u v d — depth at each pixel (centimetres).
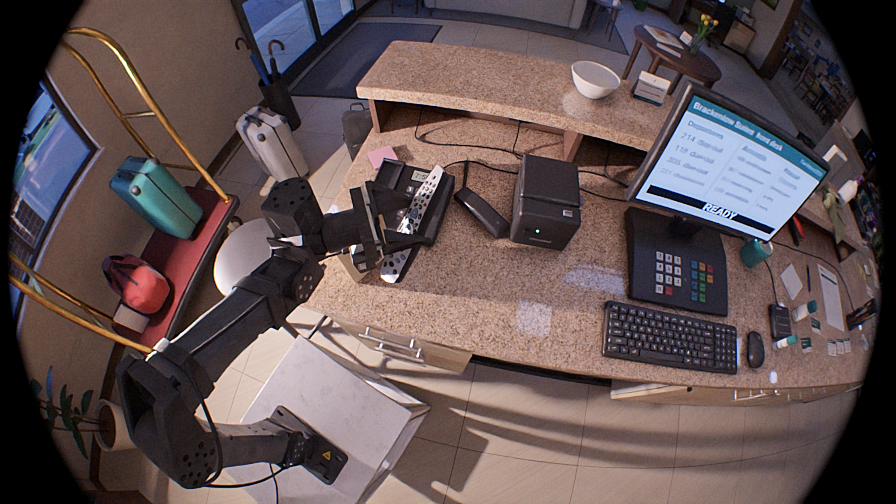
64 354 87.5
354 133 189.7
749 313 65.9
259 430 36.5
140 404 20.0
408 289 71.2
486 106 76.9
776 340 60.9
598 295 70.2
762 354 56.2
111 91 101.0
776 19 266.5
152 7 102.0
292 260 39.6
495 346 64.9
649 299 67.5
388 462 112.2
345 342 151.9
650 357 60.6
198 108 175.9
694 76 178.2
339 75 270.5
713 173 51.4
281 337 151.9
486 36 312.8
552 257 75.3
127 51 100.5
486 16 346.1
